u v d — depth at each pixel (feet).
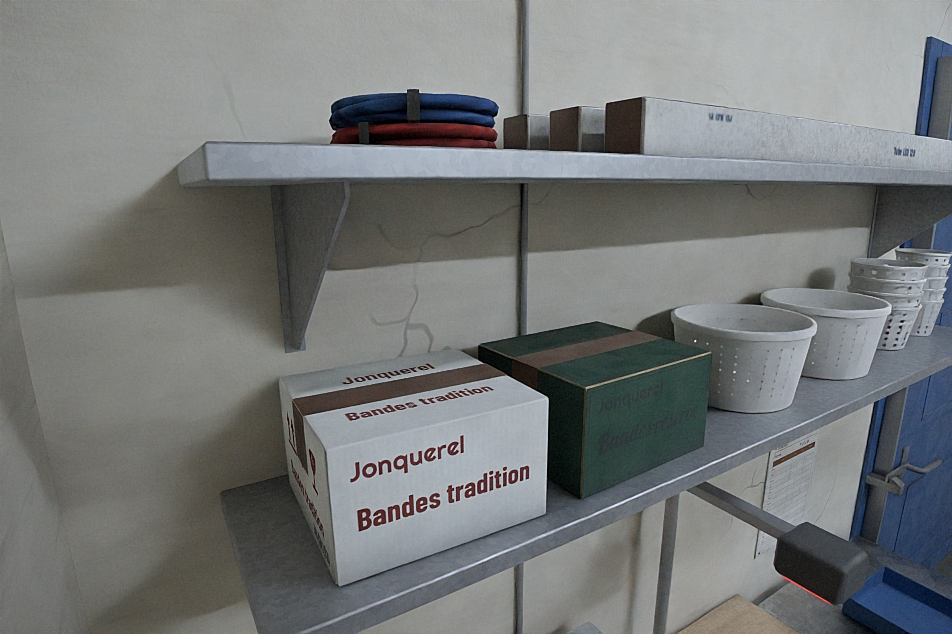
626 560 3.422
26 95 1.511
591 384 1.866
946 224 4.694
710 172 1.836
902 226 4.147
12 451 1.335
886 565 4.706
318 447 1.475
